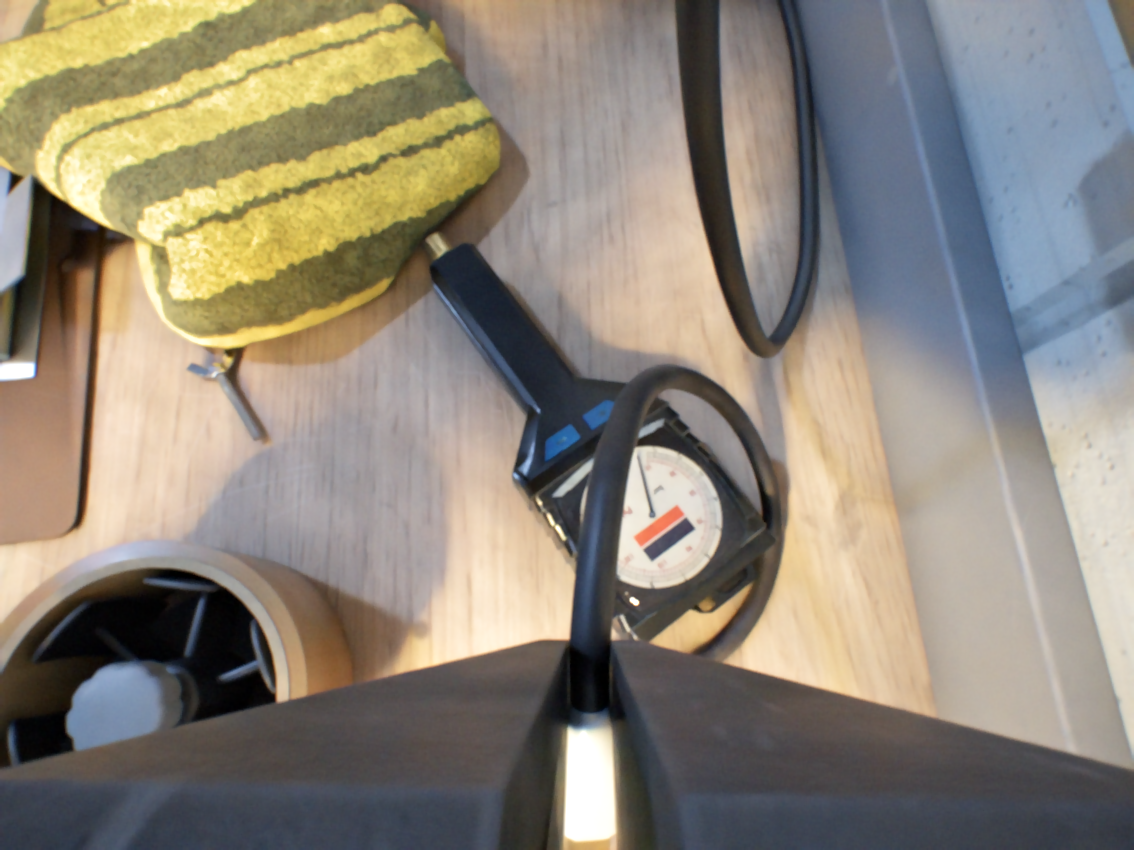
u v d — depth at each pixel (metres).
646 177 0.288
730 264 0.146
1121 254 0.178
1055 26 0.193
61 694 0.196
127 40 0.237
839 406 0.262
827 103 0.289
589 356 0.262
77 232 0.262
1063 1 0.190
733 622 0.232
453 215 0.277
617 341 0.265
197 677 0.187
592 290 0.271
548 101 0.296
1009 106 0.212
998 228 0.219
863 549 0.246
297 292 0.236
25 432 0.238
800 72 0.300
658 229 0.281
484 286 0.244
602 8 0.313
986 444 0.200
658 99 0.300
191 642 0.196
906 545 0.244
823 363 0.267
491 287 0.244
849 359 0.268
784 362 0.266
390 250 0.249
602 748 0.108
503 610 0.233
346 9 0.261
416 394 0.254
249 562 0.190
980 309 0.209
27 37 0.229
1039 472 0.195
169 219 0.207
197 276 0.215
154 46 0.238
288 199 0.224
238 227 0.216
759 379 0.263
